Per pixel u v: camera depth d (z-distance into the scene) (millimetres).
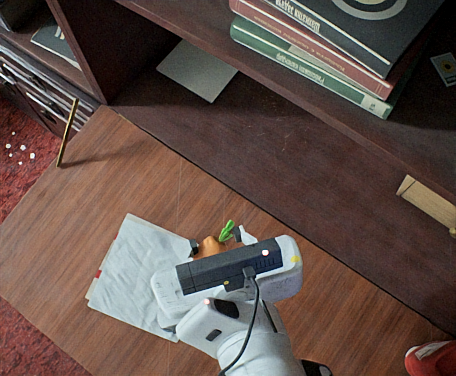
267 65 505
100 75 904
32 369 1539
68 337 848
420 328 839
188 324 516
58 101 1195
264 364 489
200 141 969
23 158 1797
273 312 549
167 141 971
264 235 904
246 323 517
